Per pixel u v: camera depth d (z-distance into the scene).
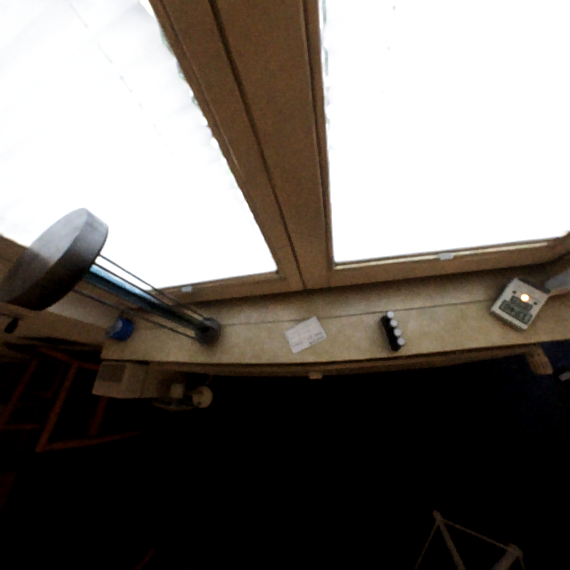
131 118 0.187
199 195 0.280
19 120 0.175
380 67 0.150
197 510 1.006
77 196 0.267
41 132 0.185
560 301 0.380
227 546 0.893
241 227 0.345
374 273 0.469
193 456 1.162
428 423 0.954
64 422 0.997
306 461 1.017
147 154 0.224
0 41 0.120
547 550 0.616
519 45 0.125
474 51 0.133
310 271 0.463
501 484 0.753
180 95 0.172
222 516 0.967
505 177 0.233
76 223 0.214
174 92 0.170
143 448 1.256
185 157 0.229
